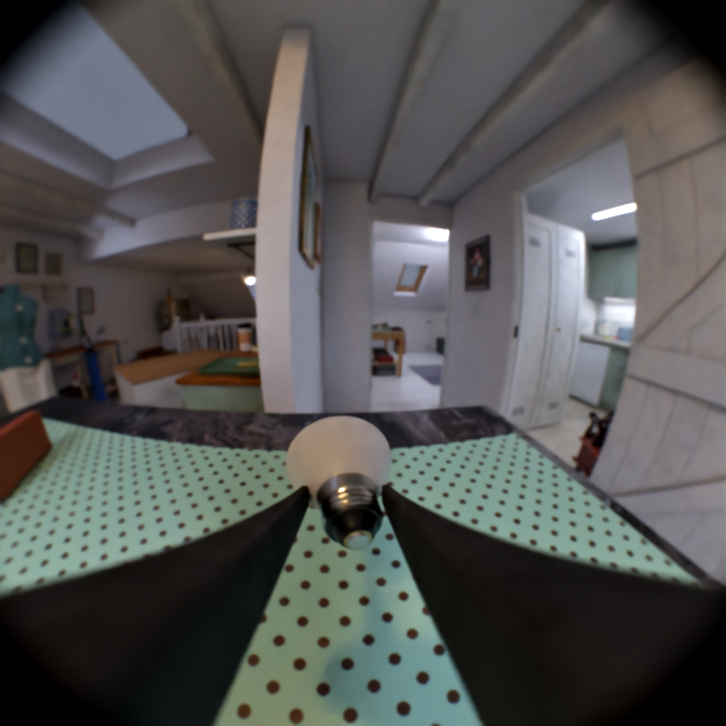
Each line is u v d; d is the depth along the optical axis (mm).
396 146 1123
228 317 5480
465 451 403
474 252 1765
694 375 315
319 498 94
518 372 1455
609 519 183
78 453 271
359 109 887
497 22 305
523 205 1190
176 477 294
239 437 444
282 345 656
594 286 2317
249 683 73
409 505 65
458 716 53
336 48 501
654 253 427
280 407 696
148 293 3193
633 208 1067
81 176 795
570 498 242
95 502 192
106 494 213
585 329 2560
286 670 88
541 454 361
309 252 946
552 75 401
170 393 1037
